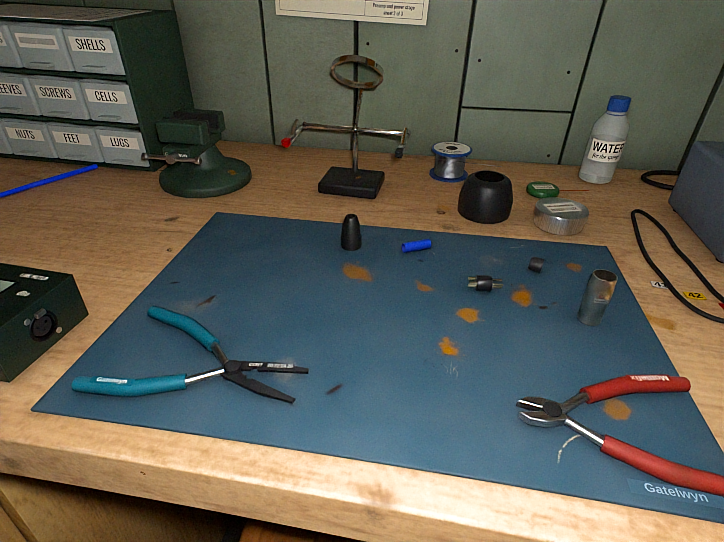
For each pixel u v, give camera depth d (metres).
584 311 0.389
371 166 0.698
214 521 1.049
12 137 0.684
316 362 0.353
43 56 0.607
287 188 0.628
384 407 0.318
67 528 0.589
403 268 0.461
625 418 0.313
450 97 0.688
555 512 0.263
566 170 0.688
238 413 0.313
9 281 0.363
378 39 0.663
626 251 0.498
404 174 0.673
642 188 0.634
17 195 0.599
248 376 0.340
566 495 0.271
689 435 0.303
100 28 0.643
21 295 0.350
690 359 0.364
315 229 0.527
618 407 0.321
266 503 0.287
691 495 0.270
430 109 0.703
